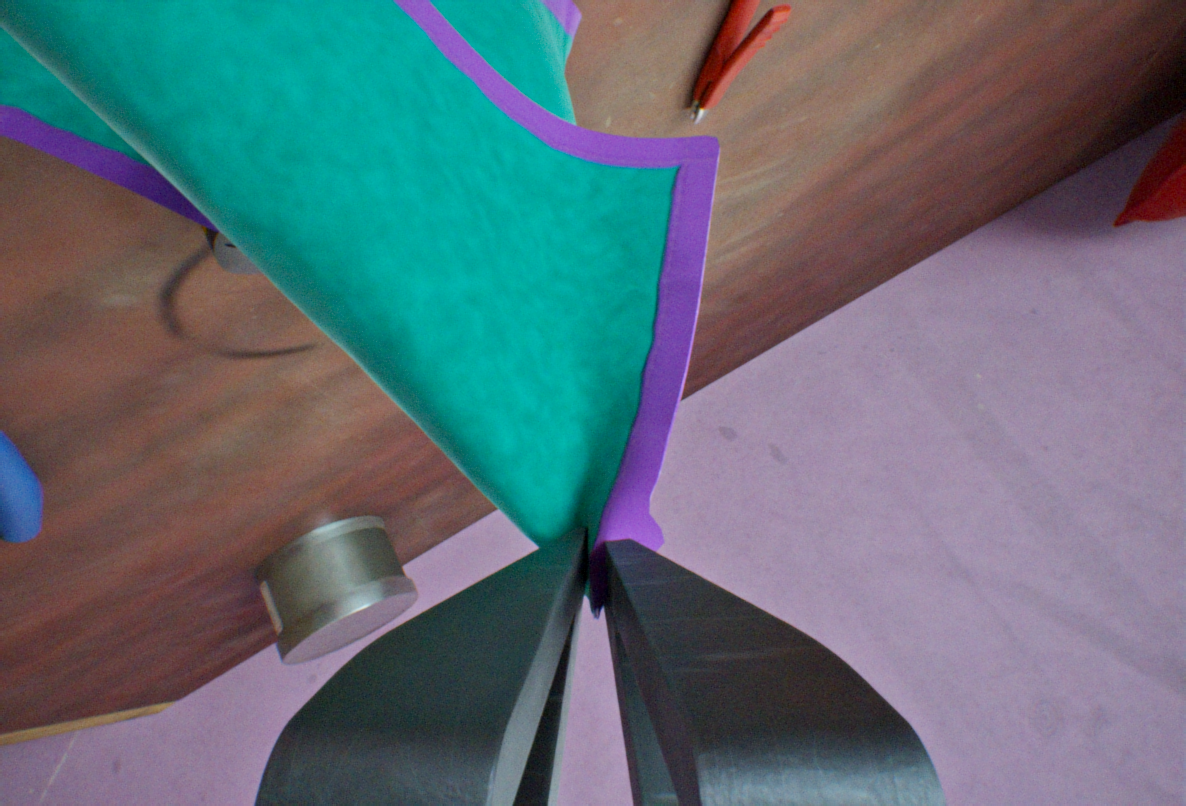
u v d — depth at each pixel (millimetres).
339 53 132
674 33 292
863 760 68
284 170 126
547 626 94
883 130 448
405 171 134
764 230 483
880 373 710
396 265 130
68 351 283
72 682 569
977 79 454
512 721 74
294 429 406
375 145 131
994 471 673
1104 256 700
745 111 359
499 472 139
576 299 157
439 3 179
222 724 748
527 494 140
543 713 113
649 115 325
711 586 106
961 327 707
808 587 677
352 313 134
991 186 629
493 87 161
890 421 698
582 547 134
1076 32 468
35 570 406
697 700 75
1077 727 621
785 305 632
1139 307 685
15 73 196
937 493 677
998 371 692
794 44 336
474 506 688
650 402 141
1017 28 427
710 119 350
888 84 406
